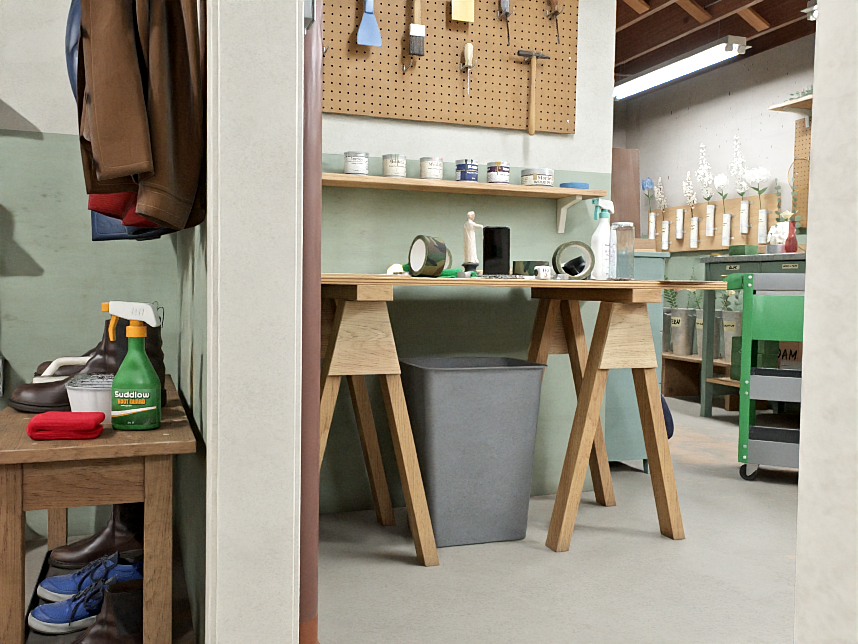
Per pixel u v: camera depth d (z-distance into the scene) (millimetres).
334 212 2501
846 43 128
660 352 3153
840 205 129
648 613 1804
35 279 2227
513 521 2289
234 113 1175
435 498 2200
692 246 5486
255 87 1184
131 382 1407
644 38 5118
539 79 2693
